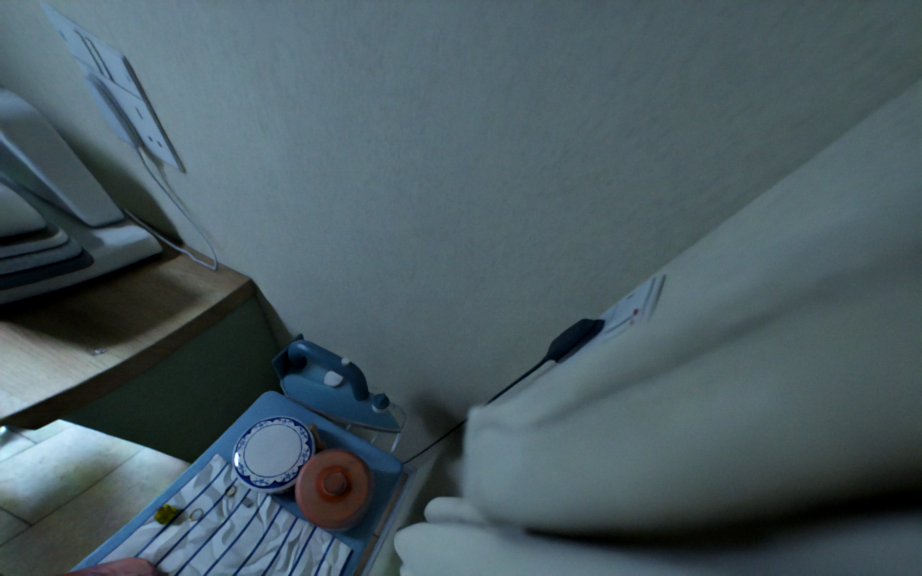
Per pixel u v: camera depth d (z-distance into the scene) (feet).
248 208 1.653
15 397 1.521
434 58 0.903
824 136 0.794
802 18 0.731
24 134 1.778
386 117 1.022
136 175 2.077
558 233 0.997
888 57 0.741
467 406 1.986
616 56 0.791
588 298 1.096
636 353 0.165
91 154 2.221
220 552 1.120
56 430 4.643
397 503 3.743
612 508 0.183
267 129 1.283
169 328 1.842
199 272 2.180
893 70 0.747
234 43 1.177
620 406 0.169
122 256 2.033
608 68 0.801
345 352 2.301
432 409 2.287
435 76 0.918
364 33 0.955
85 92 1.823
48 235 1.540
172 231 2.342
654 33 0.767
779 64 0.757
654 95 0.802
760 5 0.732
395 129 1.026
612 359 0.170
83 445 4.505
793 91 0.770
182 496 1.241
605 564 0.195
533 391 0.196
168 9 1.260
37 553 3.748
